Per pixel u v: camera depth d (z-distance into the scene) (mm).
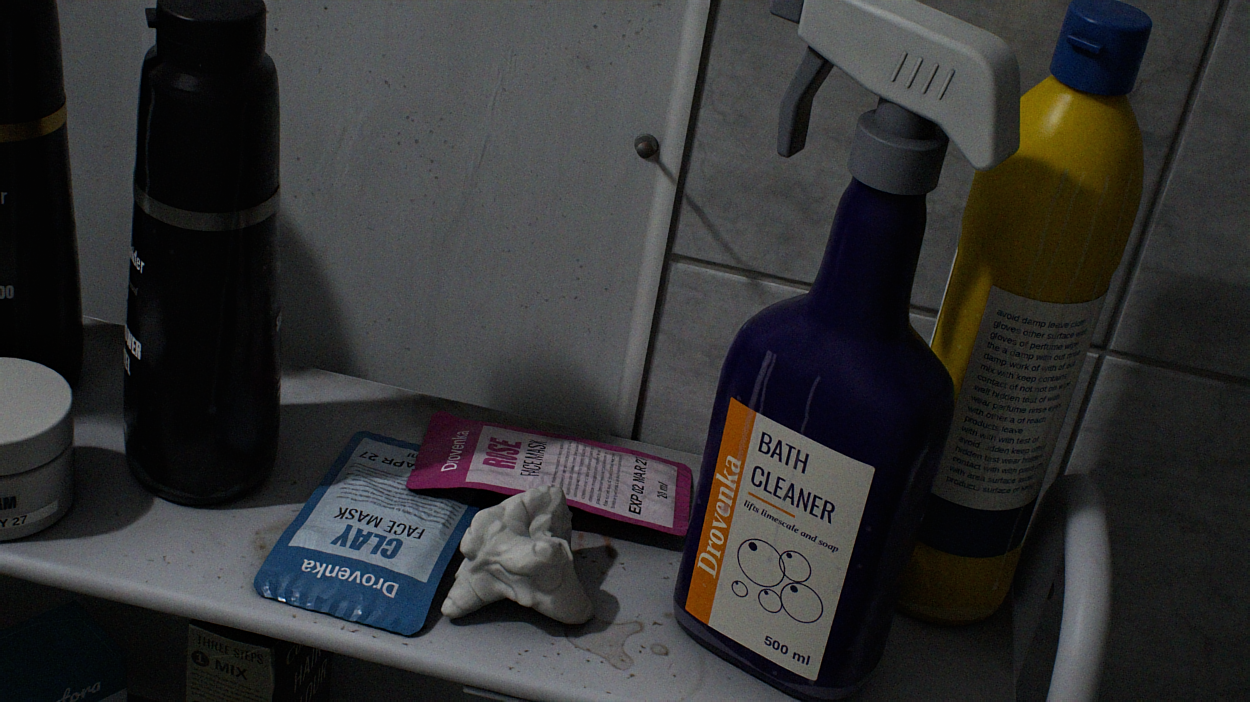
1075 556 687
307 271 851
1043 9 712
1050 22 714
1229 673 863
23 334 770
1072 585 677
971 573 742
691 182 780
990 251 671
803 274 793
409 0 770
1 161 726
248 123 671
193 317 703
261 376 735
